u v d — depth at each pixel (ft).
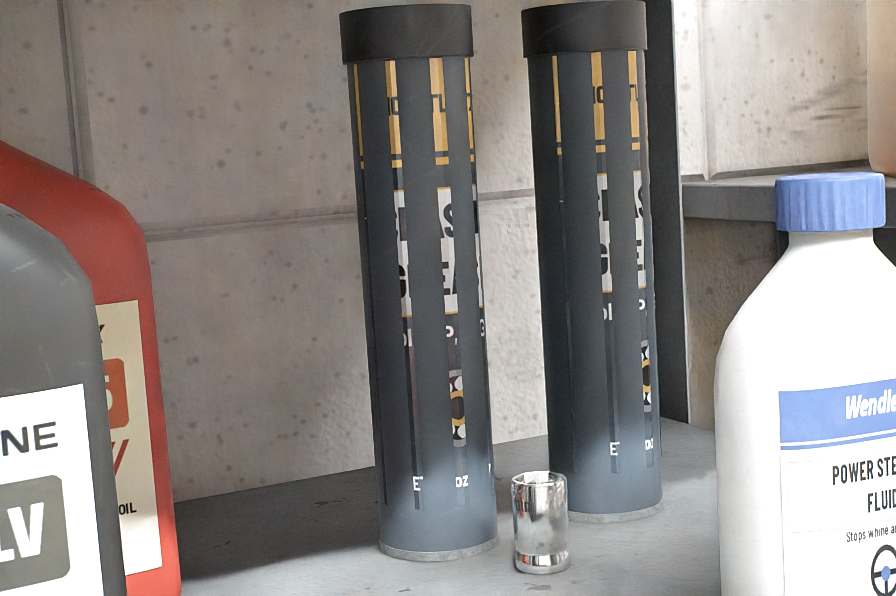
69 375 1.113
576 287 2.019
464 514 1.925
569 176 2.000
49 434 1.102
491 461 1.962
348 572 1.901
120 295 1.692
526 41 2.026
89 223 1.670
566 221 2.013
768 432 1.422
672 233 2.667
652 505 2.081
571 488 2.073
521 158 2.675
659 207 2.696
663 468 2.352
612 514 2.054
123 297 1.694
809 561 1.431
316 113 2.472
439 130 1.855
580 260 2.012
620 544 1.950
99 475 1.139
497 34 2.628
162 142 2.348
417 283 1.875
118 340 1.692
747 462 1.446
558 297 2.041
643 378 2.051
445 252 1.876
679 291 2.668
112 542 1.156
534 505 1.826
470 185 1.903
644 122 2.035
